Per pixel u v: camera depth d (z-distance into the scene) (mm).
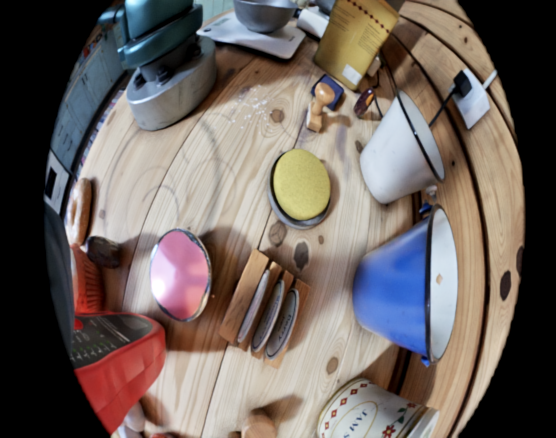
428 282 61
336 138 209
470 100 66
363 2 116
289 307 103
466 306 75
